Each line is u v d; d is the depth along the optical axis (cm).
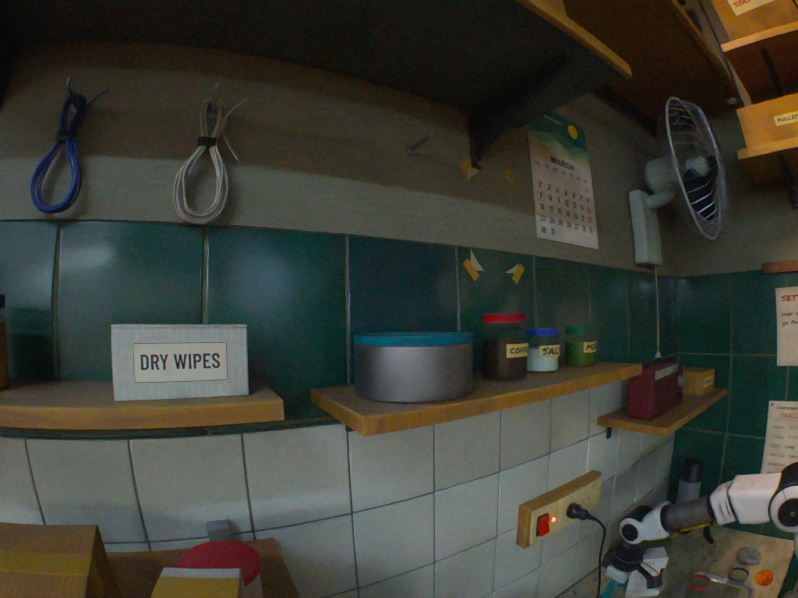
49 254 34.1
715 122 97.3
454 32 45.4
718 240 101.5
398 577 55.9
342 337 54.2
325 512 50.6
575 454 80.7
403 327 59.4
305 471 49.7
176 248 43.0
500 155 72.6
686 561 79.1
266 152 49.3
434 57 51.4
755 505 36.7
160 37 38.8
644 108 106.0
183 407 28.5
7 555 15.6
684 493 95.6
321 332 52.6
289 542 47.4
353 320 55.2
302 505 49.0
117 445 37.2
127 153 39.4
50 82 32.1
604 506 88.1
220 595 20.0
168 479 40.1
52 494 31.3
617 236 94.5
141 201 40.6
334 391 48.3
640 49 76.9
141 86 39.7
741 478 42.0
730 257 98.1
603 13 66.6
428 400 40.9
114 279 38.7
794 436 75.1
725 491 42.2
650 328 103.0
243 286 47.4
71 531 24.0
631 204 98.4
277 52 47.7
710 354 104.2
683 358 112.7
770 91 76.5
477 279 67.5
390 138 59.7
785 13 47.1
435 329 62.4
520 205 74.5
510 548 69.4
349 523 52.4
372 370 42.5
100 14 30.0
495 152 71.9
